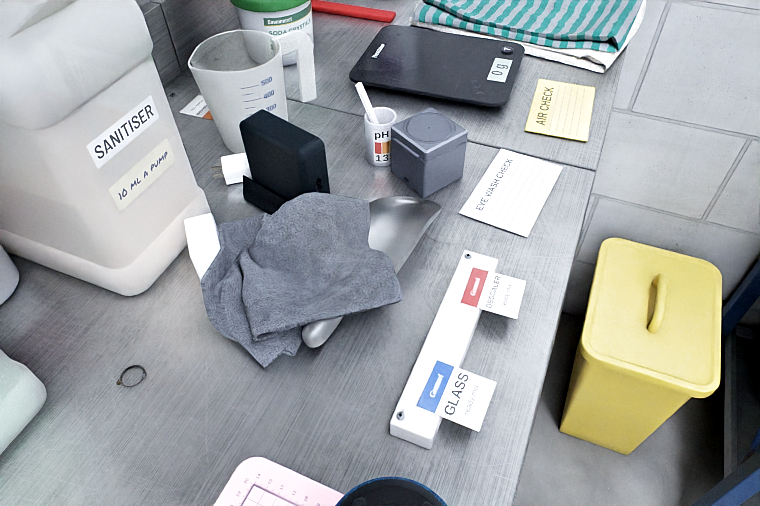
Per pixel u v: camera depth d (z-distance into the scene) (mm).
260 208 598
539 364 469
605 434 1281
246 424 435
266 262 515
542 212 593
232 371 467
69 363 473
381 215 580
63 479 407
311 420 437
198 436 429
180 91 759
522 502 1253
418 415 415
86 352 480
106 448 423
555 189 617
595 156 656
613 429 1248
